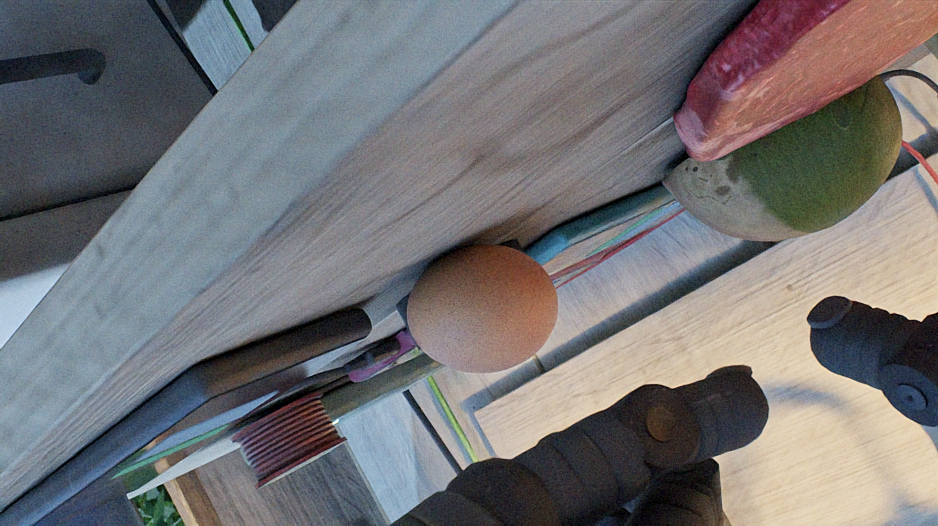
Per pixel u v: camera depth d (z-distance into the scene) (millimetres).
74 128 780
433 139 222
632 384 834
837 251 705
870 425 719
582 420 205
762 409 216
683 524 203
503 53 191
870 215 684
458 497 187
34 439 308
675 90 312
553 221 453
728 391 215
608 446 199
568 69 225
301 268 273
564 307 885
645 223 564
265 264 248
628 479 200
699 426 209
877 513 731
